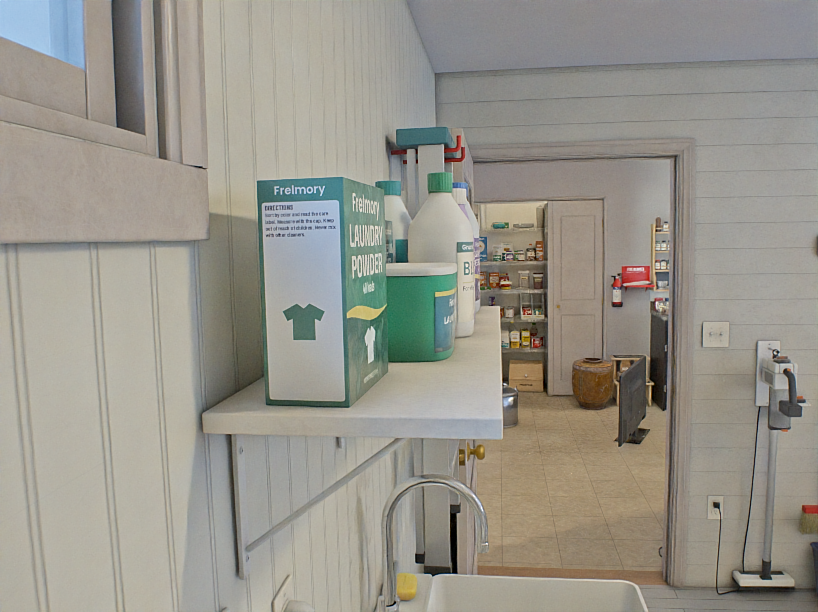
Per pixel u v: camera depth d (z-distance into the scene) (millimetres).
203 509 623
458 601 1596
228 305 689
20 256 383
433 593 1565
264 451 790
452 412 598
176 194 548
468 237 1033
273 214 618
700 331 2982
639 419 5548
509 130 3013
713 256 2944
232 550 689
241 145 726
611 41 2570
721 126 2887
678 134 2914
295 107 923
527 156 3005
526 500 4205
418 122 2380
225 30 682
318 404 627
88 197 427
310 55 998
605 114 2948
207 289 639
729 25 2368
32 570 387
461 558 2233
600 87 2940
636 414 5428
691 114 2898
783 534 3014
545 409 6425
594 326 6823
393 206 1262
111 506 472
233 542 692
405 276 827
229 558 681
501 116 3010
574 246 6778
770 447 2891
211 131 649
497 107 3010
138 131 527
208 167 642
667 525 3123
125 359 495
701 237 2943
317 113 1037
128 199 475
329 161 1110
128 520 494
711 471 3035
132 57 522
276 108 843
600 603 1550
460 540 2228
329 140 1111
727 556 3059
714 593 3021
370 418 591
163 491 548
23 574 380
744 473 3015
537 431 5703
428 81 2746
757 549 3038
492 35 2478
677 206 2951
